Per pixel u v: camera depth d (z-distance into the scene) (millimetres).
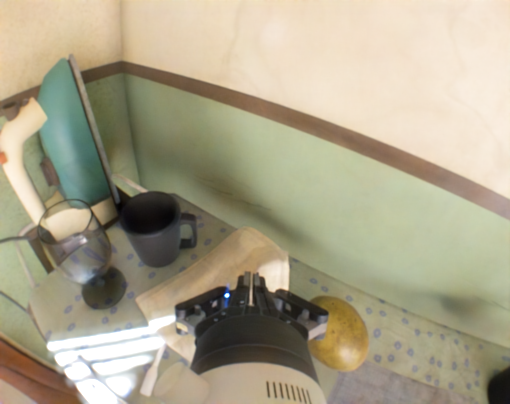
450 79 208
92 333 230
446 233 278
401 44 218
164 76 400
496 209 229
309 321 180
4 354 294
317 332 173
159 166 532
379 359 252
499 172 214
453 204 259
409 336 277
